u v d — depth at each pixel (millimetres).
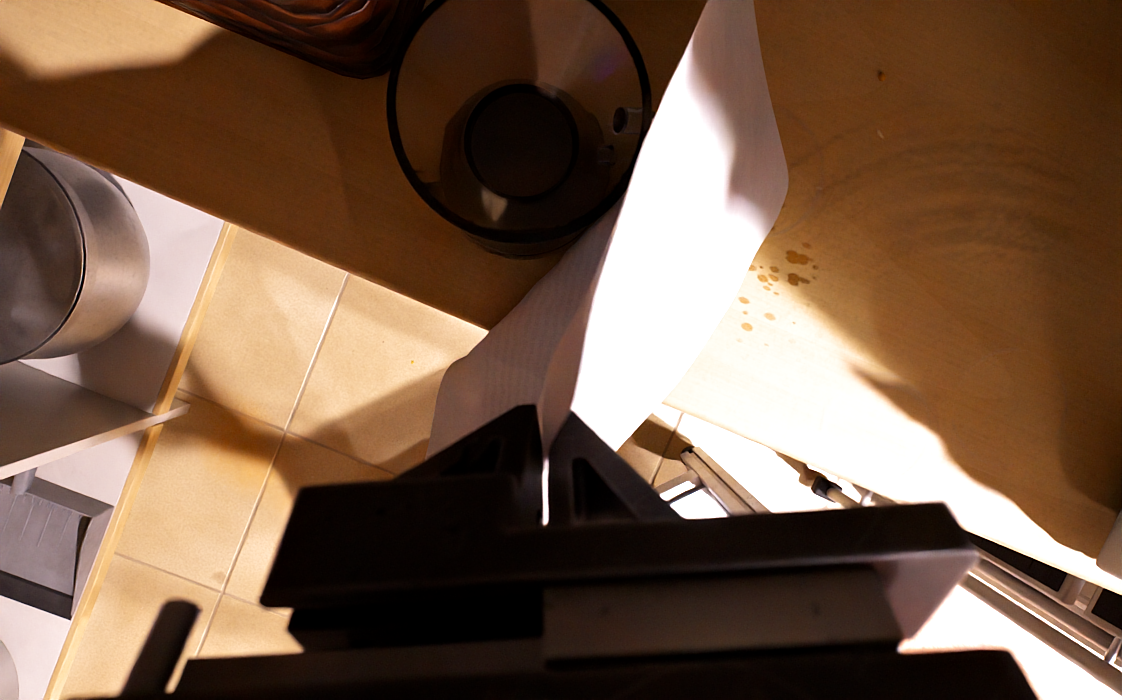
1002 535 319
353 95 285
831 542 69
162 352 938
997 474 316
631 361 197
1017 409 313
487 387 301
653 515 102
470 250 294
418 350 1055
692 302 223
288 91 284
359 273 293
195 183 286
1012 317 309
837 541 69
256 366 1046
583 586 70
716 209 218
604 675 60
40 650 972
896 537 68
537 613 75
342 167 288
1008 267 306
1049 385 313
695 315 230
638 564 69
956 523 69
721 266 236
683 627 65
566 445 116
